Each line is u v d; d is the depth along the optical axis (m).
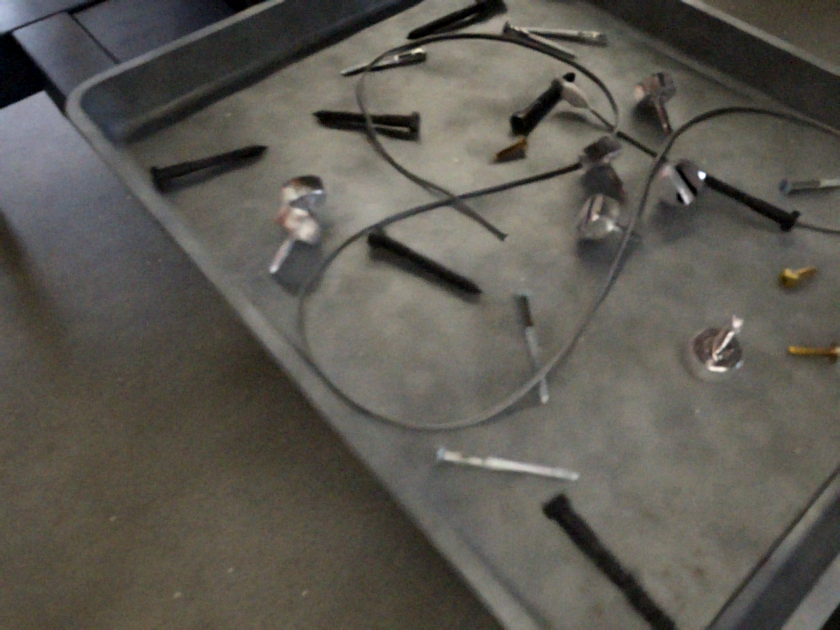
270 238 0.467
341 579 0.501
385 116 0.525
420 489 0.356
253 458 0.559
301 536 0.520
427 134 0.529
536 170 0.503
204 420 0.581
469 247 0.459
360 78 0.558
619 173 0.499
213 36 0.548
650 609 0.313
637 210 0.459
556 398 0.389
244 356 0.619
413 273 0.446
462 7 0.637
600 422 0.380
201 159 0.502
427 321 0.423
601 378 0.397
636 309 0.426
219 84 0.570
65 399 0.595
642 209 0.477
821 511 0.346
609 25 0.615
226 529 0.525
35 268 0.686
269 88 0.568
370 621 0.484
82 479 0.551
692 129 0.527
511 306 0.429
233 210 0.484
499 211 0.479
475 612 0.486
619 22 0.612
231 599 0.494
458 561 0.296
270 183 0.500
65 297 0.663
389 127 0.535
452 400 0.390
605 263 0.449
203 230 0.473
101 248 0.700
